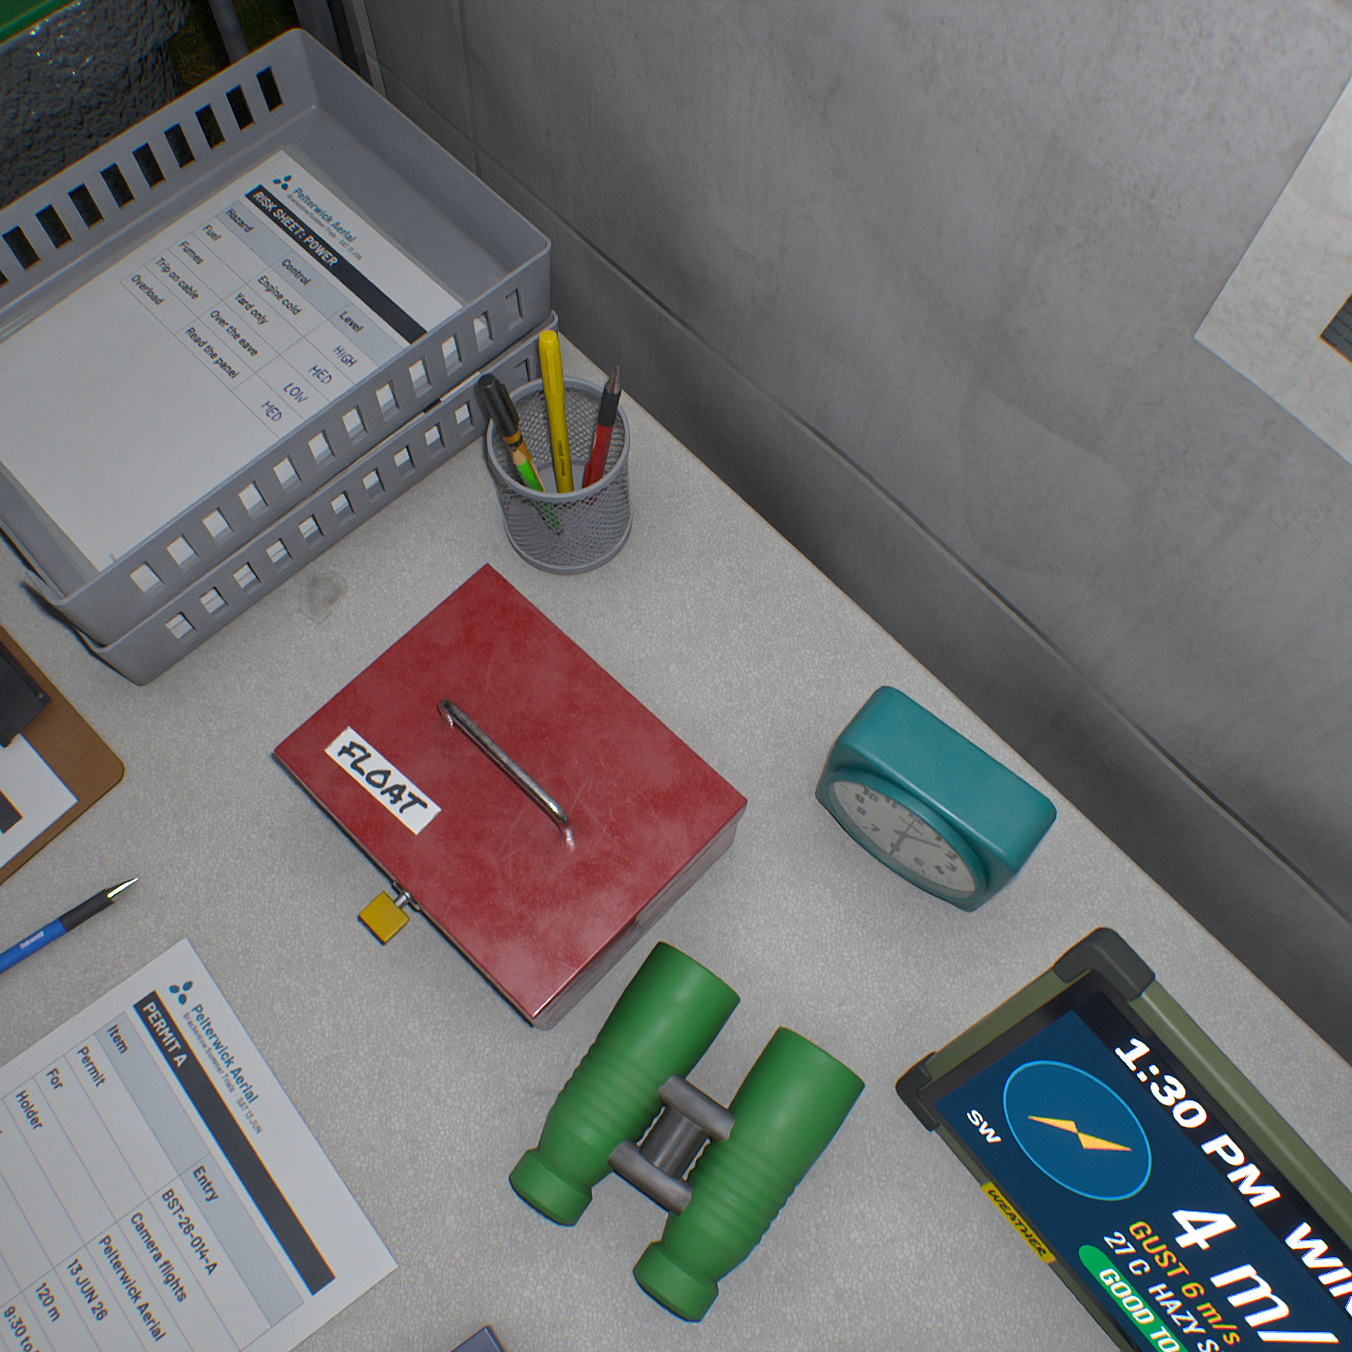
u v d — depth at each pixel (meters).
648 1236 0.650
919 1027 0.692
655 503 0.815
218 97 0.792
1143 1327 0.598
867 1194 0.659
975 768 0.628
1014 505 0.755
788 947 0.708
